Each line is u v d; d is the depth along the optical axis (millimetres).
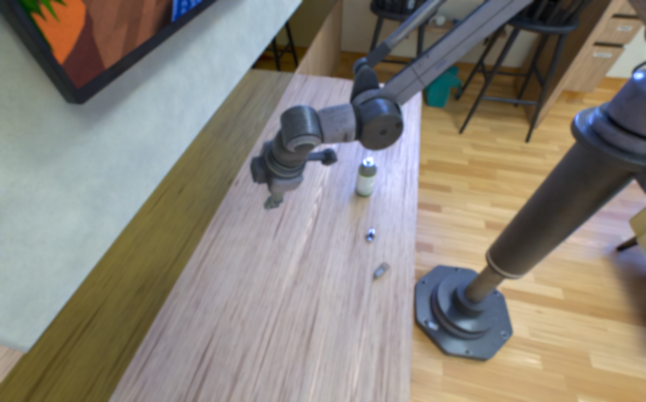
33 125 336
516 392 1048
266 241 827
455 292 1123
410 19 363
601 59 1895
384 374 620
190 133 619
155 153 530
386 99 383
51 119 354
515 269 827
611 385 1058
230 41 709
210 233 845
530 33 2101
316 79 1378
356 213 885
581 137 540
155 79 501
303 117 369
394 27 2270
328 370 625
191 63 584
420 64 366
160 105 522
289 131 368
